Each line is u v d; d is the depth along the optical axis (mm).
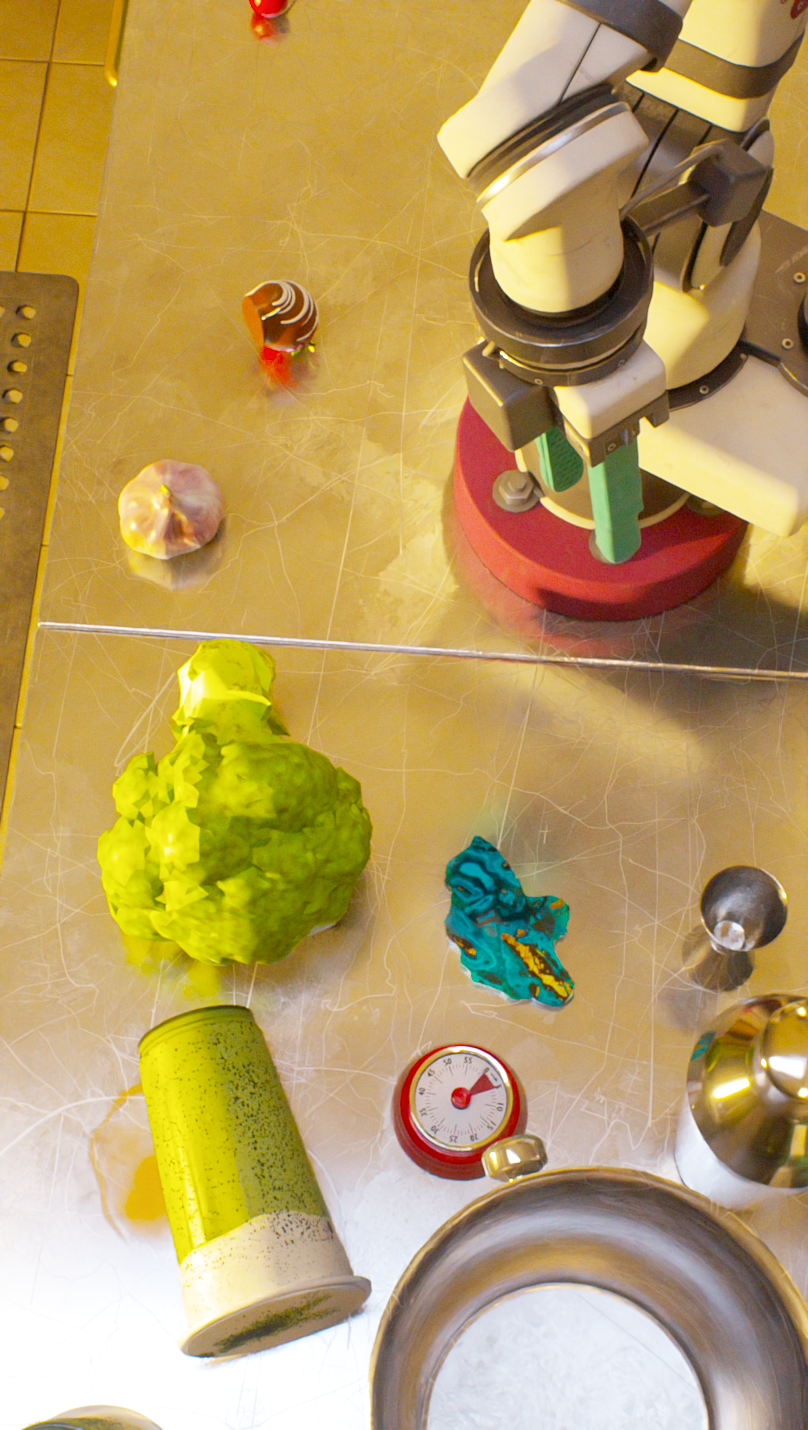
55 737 1163
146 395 1242
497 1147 922
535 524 1161
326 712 1170
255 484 1221
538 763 1160
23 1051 1099
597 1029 1106
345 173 1300
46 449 2242
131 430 1234
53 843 1141
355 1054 1100
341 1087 1093
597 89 720
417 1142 1063
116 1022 1105
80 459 1226
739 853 1142
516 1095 1071
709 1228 897
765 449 1022
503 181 722
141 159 1303
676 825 1147
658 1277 993
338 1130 1085
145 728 1165
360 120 1315
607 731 1167
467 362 840
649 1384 1036
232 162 1303
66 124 2399
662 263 933
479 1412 1031
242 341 1256
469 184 745
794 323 1039
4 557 2190
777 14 869
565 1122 1088
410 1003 1110
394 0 1349
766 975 1117
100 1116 1087
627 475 892
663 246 925
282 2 1327
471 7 1347
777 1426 913
